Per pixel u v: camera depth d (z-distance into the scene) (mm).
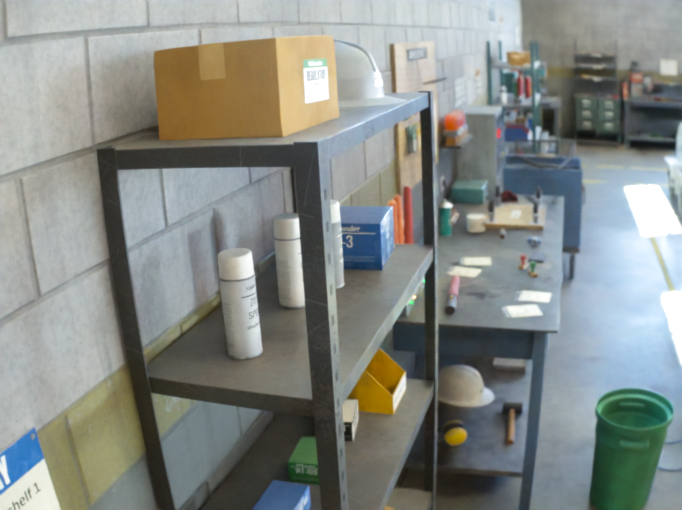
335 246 1622
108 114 1163
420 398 1969
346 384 1213
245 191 1710
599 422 2685
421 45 3484
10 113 926
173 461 1420
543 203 4283
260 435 1847
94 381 1159
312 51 1190
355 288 1647
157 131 1324
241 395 1198
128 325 1226
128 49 1200
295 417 1909
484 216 3756
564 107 12196
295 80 1131
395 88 3012
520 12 11800
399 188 3149
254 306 1297
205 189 1517
